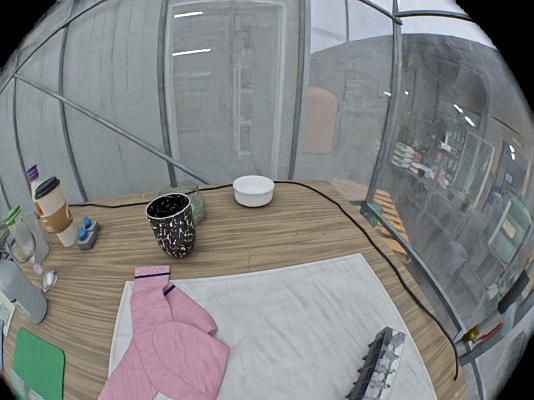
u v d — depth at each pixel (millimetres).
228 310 237
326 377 160
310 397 141
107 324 190
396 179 2817
